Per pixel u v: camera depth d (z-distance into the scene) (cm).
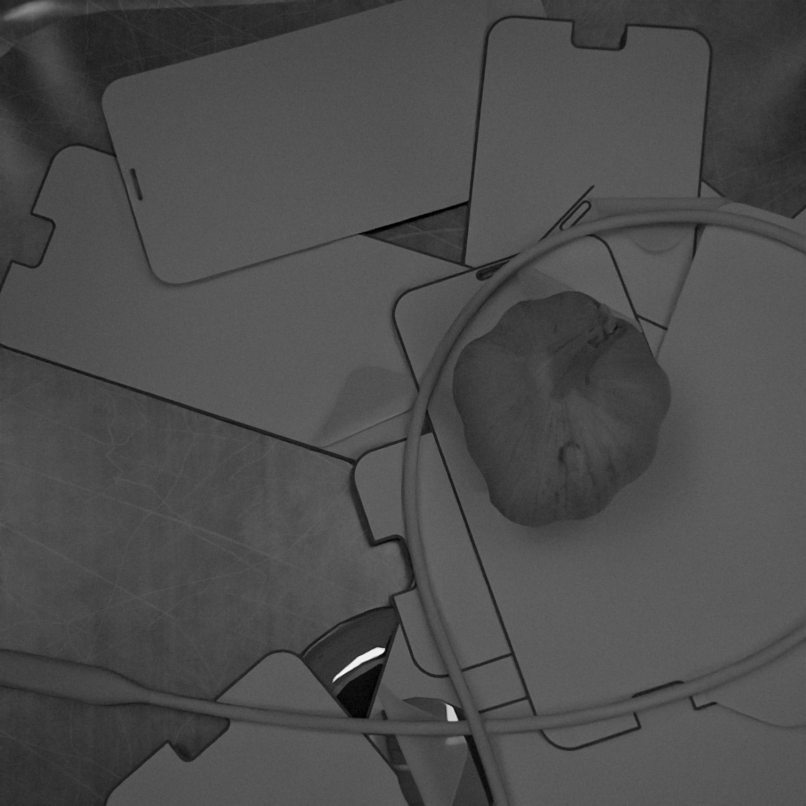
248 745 32.2
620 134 36.0
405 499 33.3
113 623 33.5
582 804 32.0
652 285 35.1
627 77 36.3
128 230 35.9
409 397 34.3
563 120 36.1
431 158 36.1
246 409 34.6
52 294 35.6
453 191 35.8
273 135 36.2
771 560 33.0
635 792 32.1
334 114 36.3
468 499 33.6
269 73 36.6
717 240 34.9
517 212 35.6
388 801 32.0
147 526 34.1
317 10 37.4
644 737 32.3
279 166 36.0
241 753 32.2
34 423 34.8
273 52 36.8
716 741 32.3
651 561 33.1
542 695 32.5
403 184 35.9
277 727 32.3
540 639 32.8
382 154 36.1
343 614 33.4
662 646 32.6
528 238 35.5
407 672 32.7
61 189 36.2
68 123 36.8
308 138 36.2
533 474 29.9
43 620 33.6
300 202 35.7
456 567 33.3
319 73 36.6
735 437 33.7
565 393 29.1
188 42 37.2
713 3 37.1
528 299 34.5
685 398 34.0
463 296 34.8
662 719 32.4
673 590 32.9
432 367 34.0
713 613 32.8
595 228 34.8
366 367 34.6
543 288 34.6
